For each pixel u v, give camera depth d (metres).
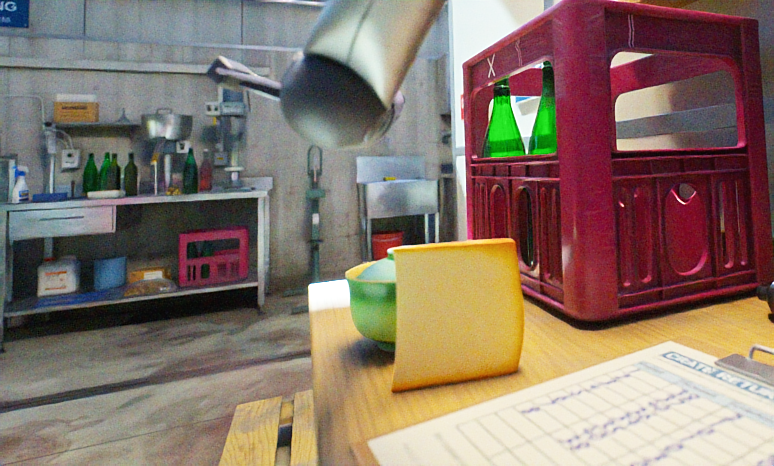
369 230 3.883
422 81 4.731
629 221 0.563
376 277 0.479
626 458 0.292
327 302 0.677
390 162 4.519
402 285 0.405
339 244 4.315
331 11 0.301
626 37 0.581
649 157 0.571
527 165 0.653
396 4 0.292
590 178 0.533
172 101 3.882
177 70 3.869
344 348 0.500
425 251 0.410
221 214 3.964
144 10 3.849
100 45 3.718
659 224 0.573
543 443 0.311
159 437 1.880
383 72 0.316
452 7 2.236
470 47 2.001
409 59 0.324
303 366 2.509
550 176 0.598
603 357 0.453
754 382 0.383
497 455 0.300
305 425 1.643
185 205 3.867
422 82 4.730
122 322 3.391
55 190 3.524
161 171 3.819
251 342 2.893
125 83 3.765
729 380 0.388
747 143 0.645
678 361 0.427
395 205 3.961
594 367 0.422
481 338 0.418
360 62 0.314
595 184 0.534
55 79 3.594
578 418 0.339
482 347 0.418
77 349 2.887
